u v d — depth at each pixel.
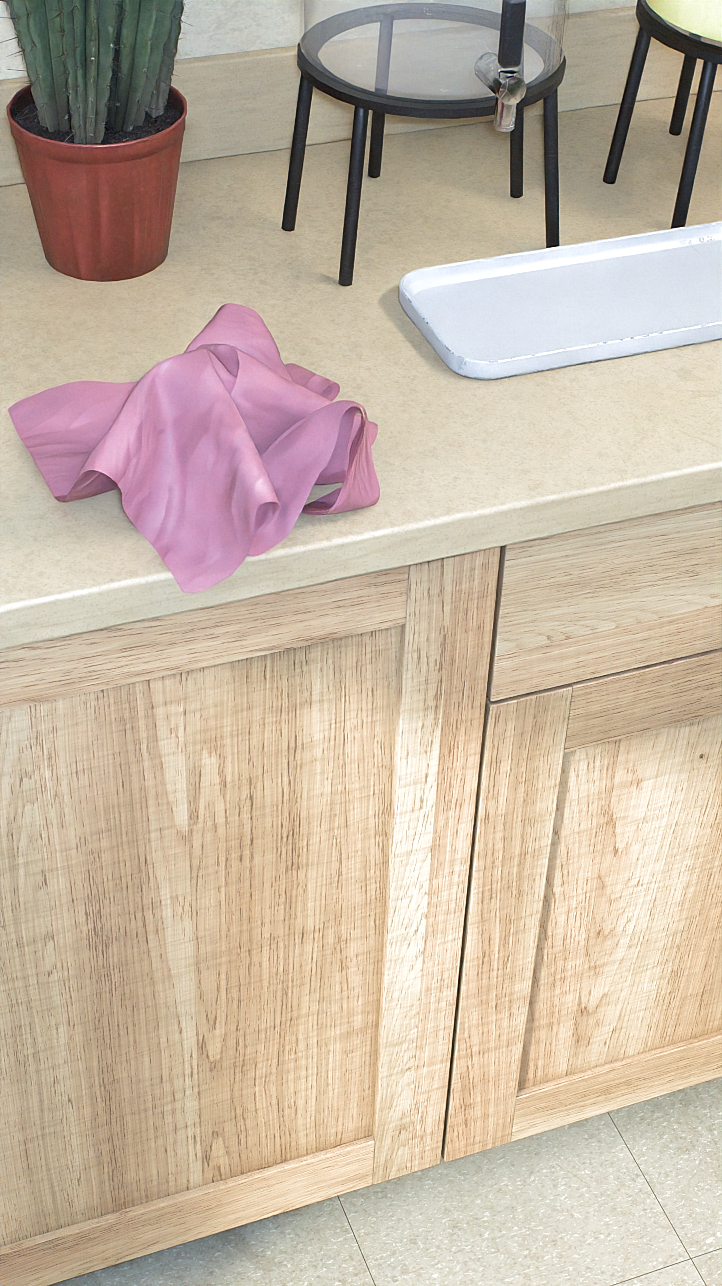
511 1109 1.766
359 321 1.434
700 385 1.377
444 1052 1.667
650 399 1.360
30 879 1.353
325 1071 1.633
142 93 1.411
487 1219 1.852
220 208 1.573
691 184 1.537
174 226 1.546
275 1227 1.838
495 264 1.487
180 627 1.245
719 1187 1.889
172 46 1.416
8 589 1.164
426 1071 1.675
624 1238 1.841
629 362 1.400
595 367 1.392
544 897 1.591
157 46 1.381
